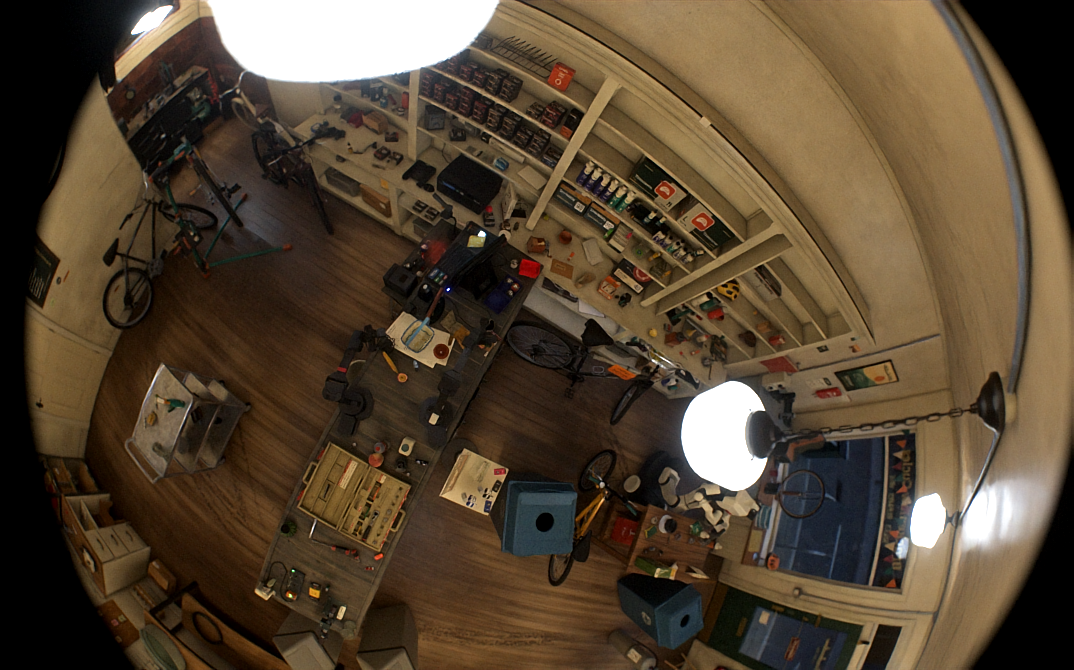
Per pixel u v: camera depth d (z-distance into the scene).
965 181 0.171
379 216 2.562
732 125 1.258
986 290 0.238
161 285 1.473
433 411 1.471
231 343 1.796
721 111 1.222
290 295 2.130
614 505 2.622
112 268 0.825
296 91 1.810
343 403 1.290
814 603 1.812
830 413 2.964
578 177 1.758
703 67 1.064
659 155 1.455
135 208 0.813
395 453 1.483
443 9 0.178
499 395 2.685
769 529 2.952
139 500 0.889
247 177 2.098
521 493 1.720
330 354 2.178
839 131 0.941
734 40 0.871
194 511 1.244
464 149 1.865
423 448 1.553
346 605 1.093
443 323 1.771
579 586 2.430
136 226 0.990
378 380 1.552
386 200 2.400
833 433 2.822
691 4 0.805
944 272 0.679
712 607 2.836
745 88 1.053
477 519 2.295
